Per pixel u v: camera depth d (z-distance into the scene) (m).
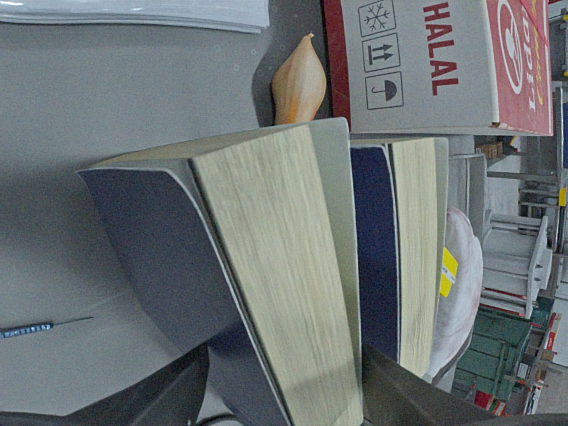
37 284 0.184
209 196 0.066
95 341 0.212
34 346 0.183
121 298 0.223
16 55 0.159
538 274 1.515
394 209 0.108
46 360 0.188
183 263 0.092
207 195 0.065
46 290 0.188
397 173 0.107
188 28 0.231
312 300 0.087
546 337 2.915
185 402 0.090
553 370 2.121
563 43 2.002
